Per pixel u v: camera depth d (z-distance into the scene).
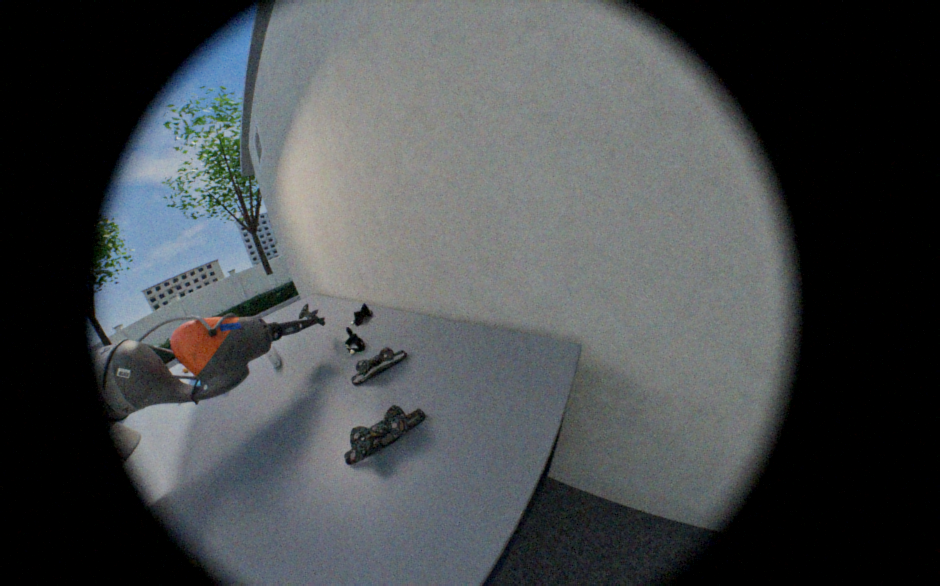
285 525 0.163
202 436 0.302
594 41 0.153
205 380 0.261
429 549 0.144
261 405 0.394
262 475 0.229
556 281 0.395
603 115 0.210
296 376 0.489
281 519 0.170
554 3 0.142
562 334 0.436
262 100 0.894
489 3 0.184
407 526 0.168
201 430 0.320
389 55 0.339
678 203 0.201
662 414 0.332
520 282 0.450
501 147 0.335
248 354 0.345
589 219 0.304
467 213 0.453
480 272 0.508
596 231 0.305
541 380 0.322
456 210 0.467
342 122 0.550
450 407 0.318
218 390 0.273
